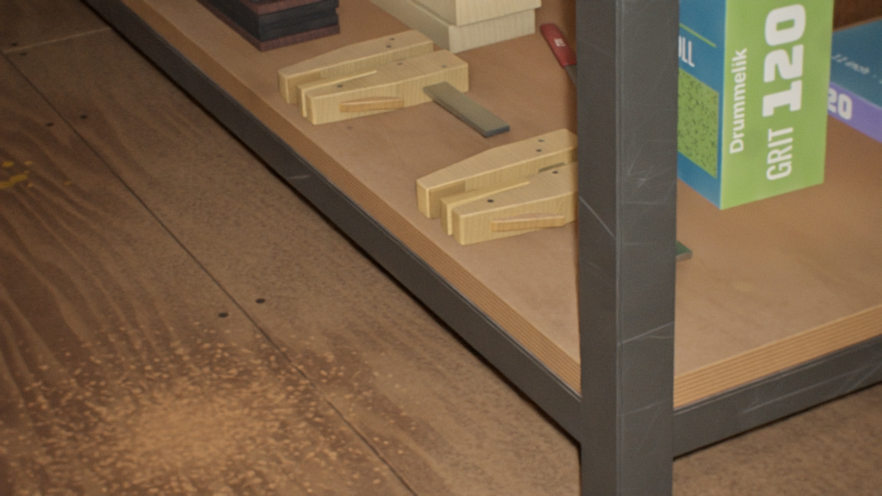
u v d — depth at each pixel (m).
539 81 1.432
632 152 0.976
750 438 1.251
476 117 1.347
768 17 1.185
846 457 1.228
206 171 1.644
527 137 1.346
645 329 1.030
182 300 1.447
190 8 1.600
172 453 1.266
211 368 1.359
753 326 1.106
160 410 1.311
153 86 1.813
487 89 1.423
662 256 1.015
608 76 0.958
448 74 1.406
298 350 1.375
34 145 1.707
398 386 1.327
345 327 1.401
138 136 1.714
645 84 0.962
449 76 1.407
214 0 1.573
